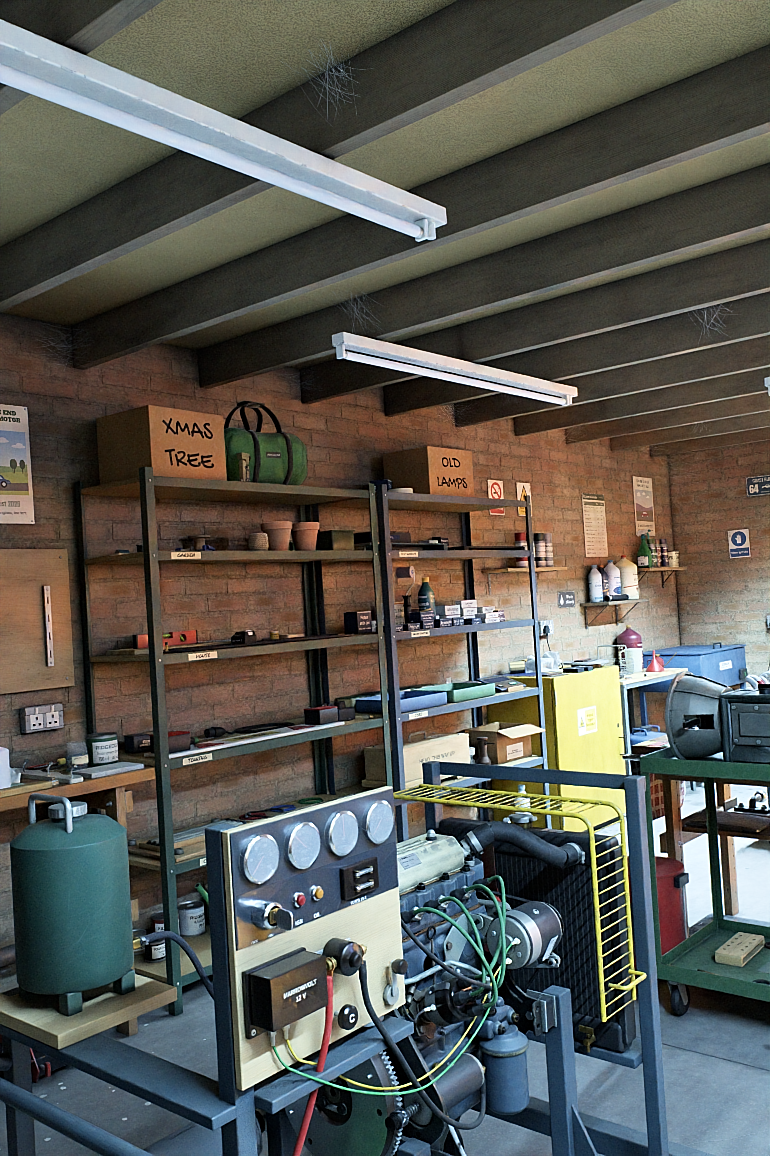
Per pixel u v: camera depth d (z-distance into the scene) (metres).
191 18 1.876
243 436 3.964
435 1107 1.460
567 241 3.084
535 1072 2.861
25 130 2.264
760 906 4.191
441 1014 1.665
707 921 3.974
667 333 4.146
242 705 4.307
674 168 2.686
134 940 1.582
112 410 3.901
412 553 4.547
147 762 3.495
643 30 2.010
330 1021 1.251
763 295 3.888
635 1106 2.641
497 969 1.770
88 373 3.832
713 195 2.785
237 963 1.177
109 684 3.815
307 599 4.623
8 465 3.552
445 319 3.427
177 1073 1.272
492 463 5.856
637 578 6.763
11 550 3.527
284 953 1.233
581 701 5.569
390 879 1.386
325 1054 1.252
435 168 2.595
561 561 6.376
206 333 4.000
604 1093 2.718
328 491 4.156
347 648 4.826
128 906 1.512
